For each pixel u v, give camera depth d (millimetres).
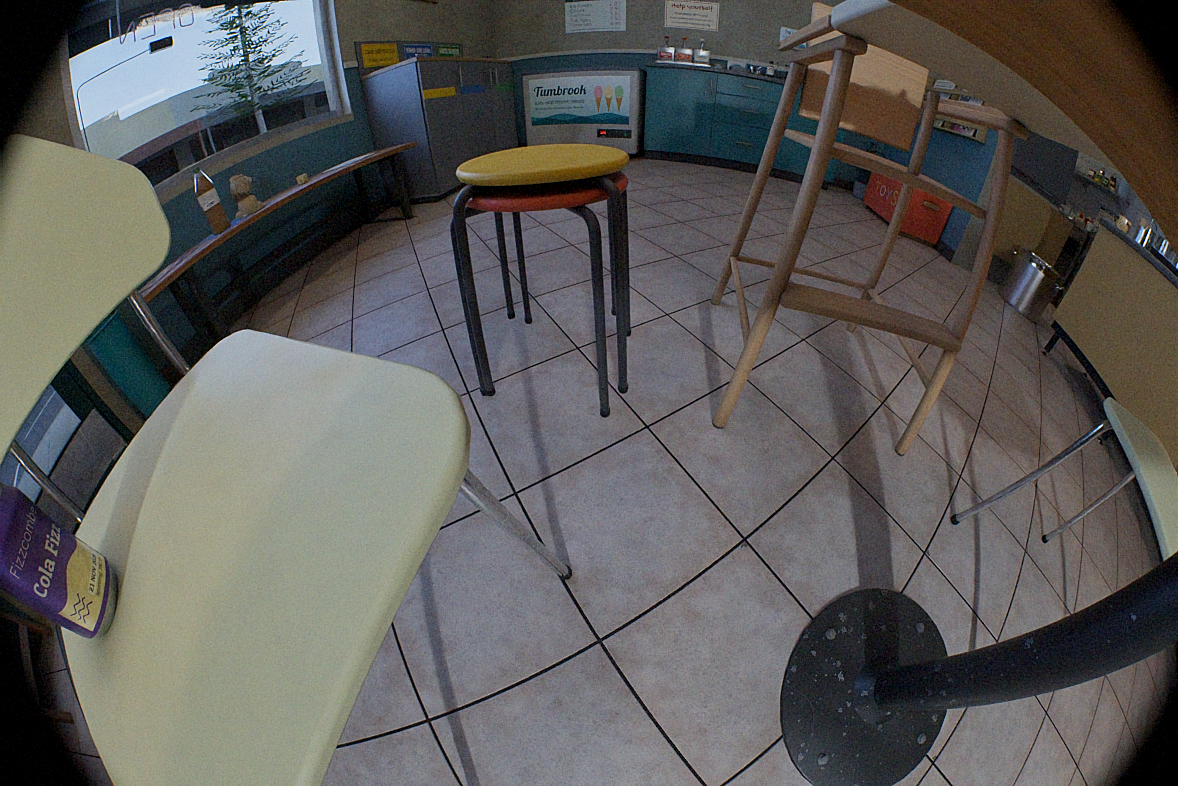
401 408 182
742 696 380
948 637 364
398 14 1314
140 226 130
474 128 2049
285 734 62
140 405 608
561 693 396
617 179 528
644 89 2516
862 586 474
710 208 1783
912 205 1696
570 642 452
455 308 1061
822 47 314
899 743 257
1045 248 1158
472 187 464
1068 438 622
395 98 1466
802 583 496
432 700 370
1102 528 348
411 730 330
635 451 695
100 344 401
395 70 1328
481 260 1301
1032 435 657
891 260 1503
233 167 878
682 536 572
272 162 1081
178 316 825
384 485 148
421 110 1527
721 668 415
